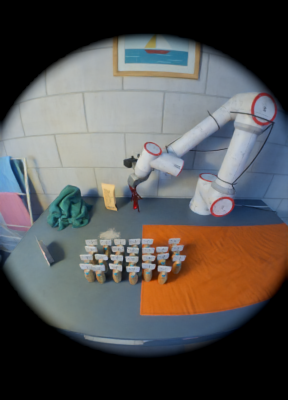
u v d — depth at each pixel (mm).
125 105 680
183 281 501
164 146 794
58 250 593
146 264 456
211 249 622
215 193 631
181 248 527
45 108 669
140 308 422
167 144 788
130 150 805
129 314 407
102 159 833
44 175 884
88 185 928
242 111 464
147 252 519
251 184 925
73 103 666
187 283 494
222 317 391
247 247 626
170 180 910
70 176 891
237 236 686
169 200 949
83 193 962
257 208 884
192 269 542
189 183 922
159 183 921
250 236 684
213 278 508
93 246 540
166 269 454
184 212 845
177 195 973
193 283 494
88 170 870
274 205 1027
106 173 882
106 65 580
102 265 446
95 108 684
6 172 741
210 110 689
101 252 600
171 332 364
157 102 674
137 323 385
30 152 797
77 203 764
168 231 712
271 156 813
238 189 947
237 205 917
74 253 587
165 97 661
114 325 377
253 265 545
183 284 492
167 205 900
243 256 585
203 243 652
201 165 855
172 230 719
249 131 472
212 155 820
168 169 602
